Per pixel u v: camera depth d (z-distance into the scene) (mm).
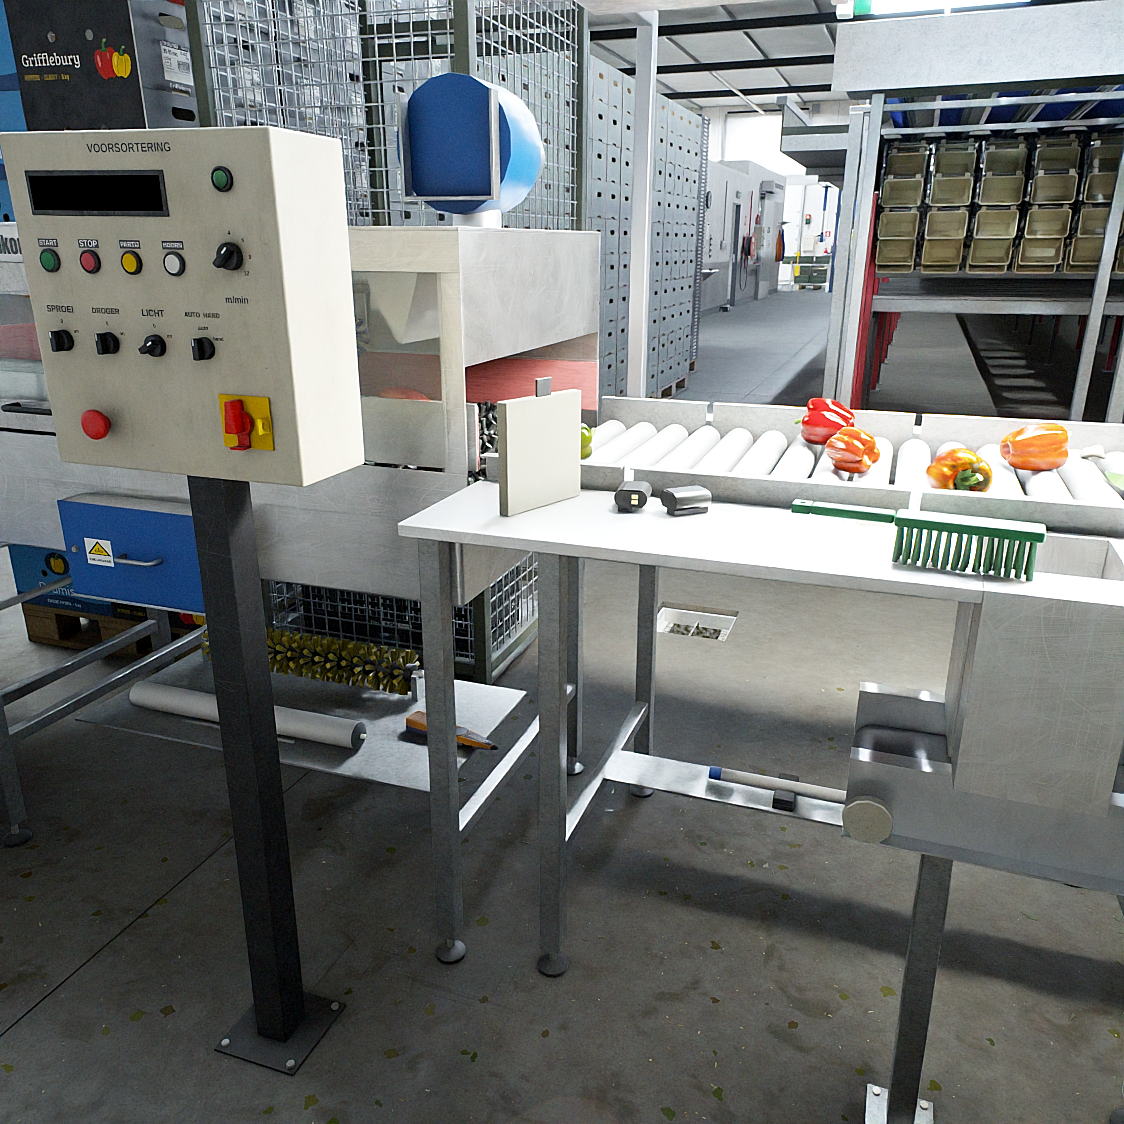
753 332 14738
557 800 1662
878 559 1142
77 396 1283
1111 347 10093
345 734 2020
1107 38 2939
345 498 1612
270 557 1720
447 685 1635
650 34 1876
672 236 7805
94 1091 1555
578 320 1941
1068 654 1035
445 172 1639
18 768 2488
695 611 3621
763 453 1762
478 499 1403
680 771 1977
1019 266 4811
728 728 2696
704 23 21078
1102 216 4448
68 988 1764
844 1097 1544
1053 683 1050
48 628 3220
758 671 3057
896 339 13646
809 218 34549
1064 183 4459
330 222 1195
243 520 1362
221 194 1113
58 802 2338
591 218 5864
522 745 2077
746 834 2215
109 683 2377
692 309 9710
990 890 2035
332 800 2342
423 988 1758
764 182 22148
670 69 26092
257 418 1191
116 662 3107
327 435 1240
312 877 2061
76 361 1265
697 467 1643
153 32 2488
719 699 2867
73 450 1315
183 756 2542
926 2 1439
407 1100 1533
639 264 2019
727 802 1870
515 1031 1664
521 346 1671
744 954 1844
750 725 2714
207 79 2526
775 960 1830
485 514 1325
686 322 8659
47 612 3198
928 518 1100
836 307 3976
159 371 1224
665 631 3557
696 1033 1662
